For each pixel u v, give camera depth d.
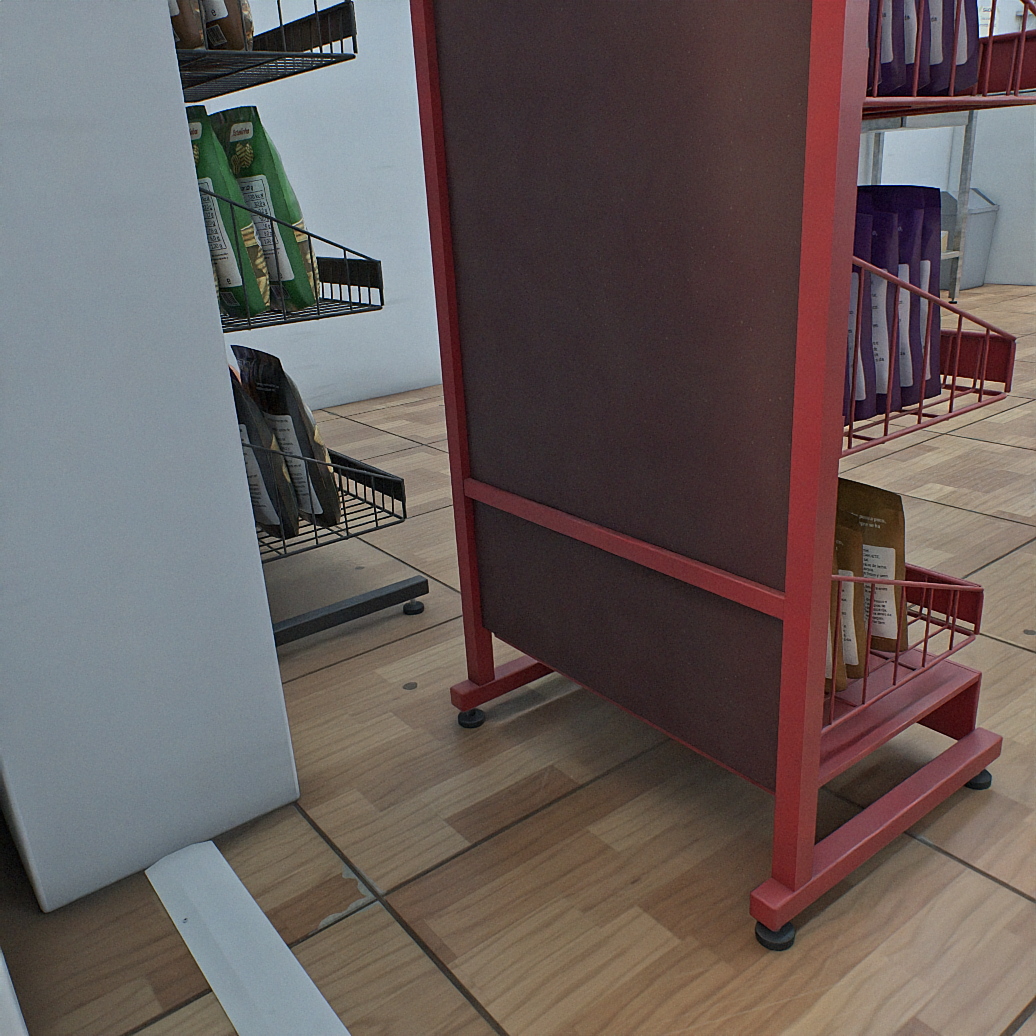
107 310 0.796
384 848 0.958
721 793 1.008
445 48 0.897
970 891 0.855
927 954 0.791
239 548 0.922
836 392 0.654
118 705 0.887
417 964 0.813
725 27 0.645
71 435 0.803
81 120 0.749
